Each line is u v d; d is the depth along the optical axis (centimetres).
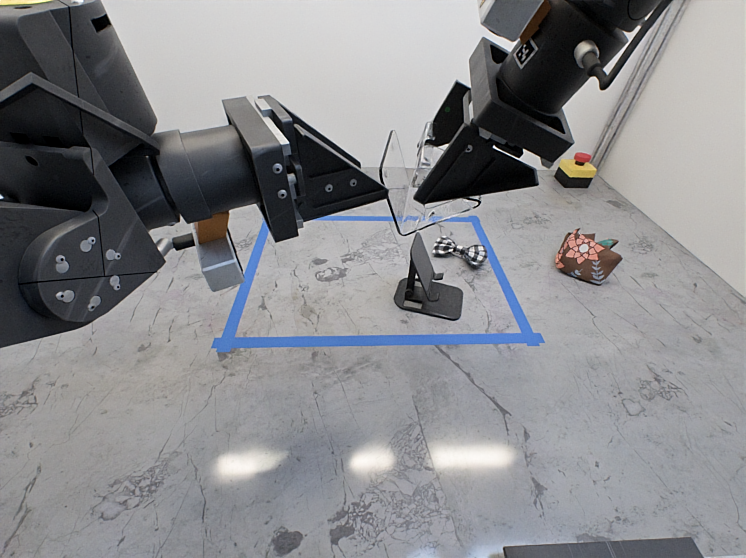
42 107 14.9
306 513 34.2
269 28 72.6
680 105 72.5
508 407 43.5
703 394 45.9
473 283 60.9
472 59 27.1
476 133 24.4
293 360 47.5
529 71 22.2
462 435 40.6
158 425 40.2
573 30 19.6
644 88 81.5
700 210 68.4
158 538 32.3
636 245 71.7
